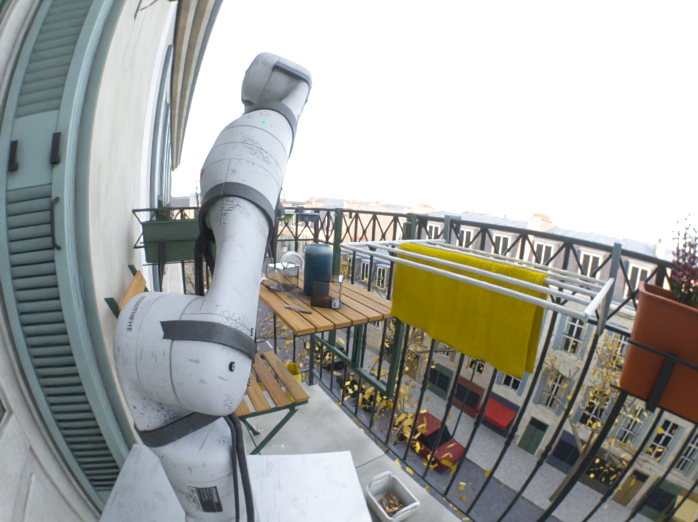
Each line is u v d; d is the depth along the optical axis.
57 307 0.384
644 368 0.223
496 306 0.416
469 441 0.709
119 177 0.697
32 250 0.351
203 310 0.184
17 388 0.326
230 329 0.187
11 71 0.193
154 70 1.080
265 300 0.837
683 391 0.153
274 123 0.292
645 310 0.226
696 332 0.145
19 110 0.241
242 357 0.201
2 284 0.297
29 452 0.299
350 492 0.363
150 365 0.166
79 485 0.433
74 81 0.291
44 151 0.304
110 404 0.518
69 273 0.384
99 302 0.490
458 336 0.476
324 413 1.391
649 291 0.293
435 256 0.518
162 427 0.189
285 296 0.883
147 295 0.199
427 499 0.856
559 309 0.228
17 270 0.319
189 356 0.167
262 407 0.773
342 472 0.403
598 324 0.400
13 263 0.314
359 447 1.159
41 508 0.236
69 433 0.417
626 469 0.290
